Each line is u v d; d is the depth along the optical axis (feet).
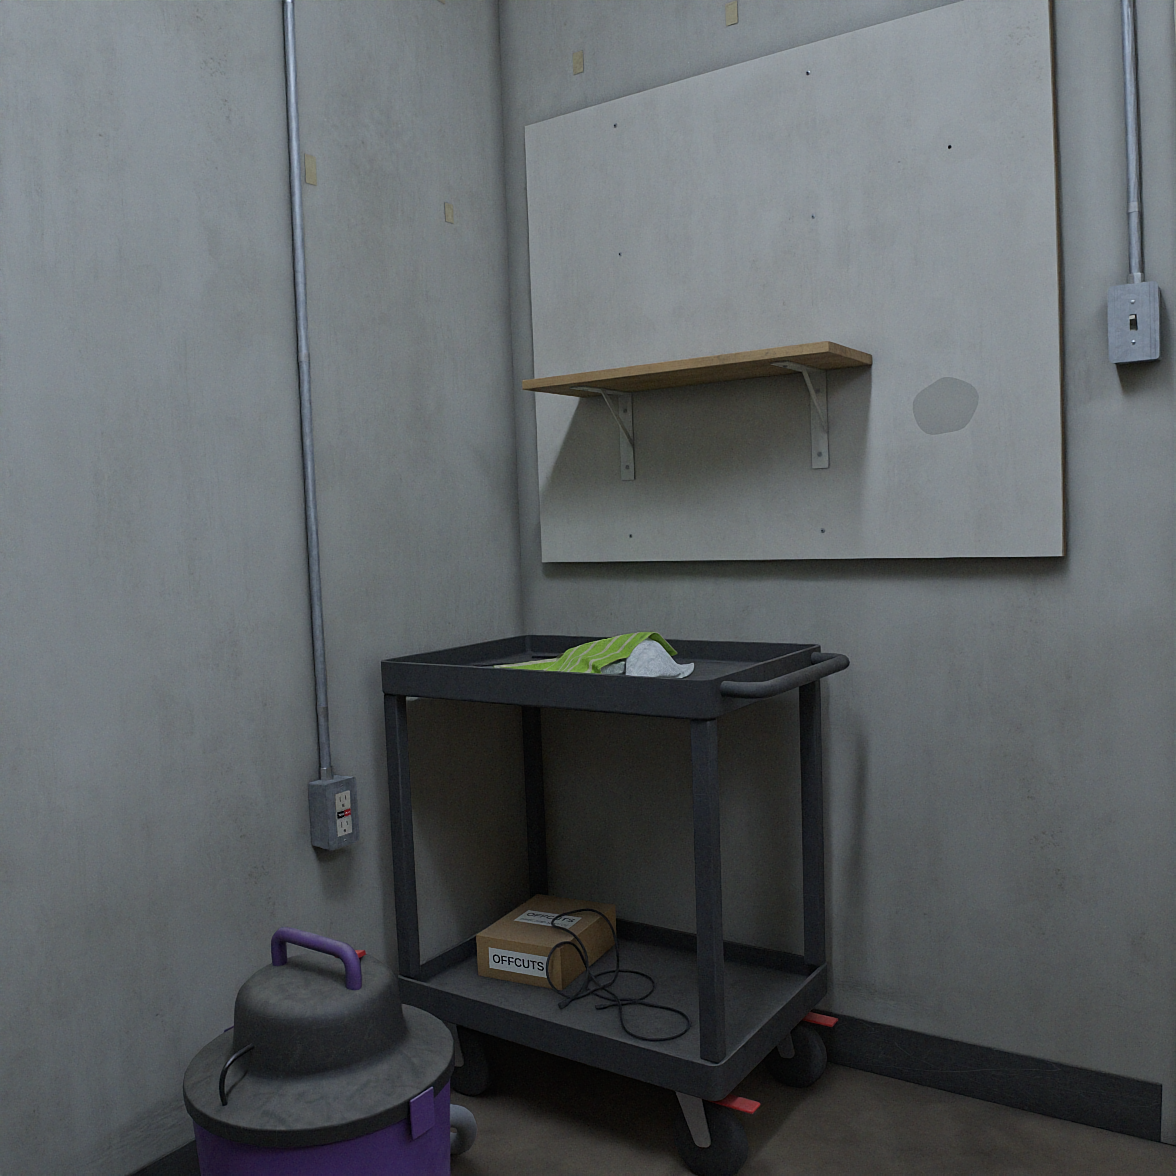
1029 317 5.501
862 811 6.327
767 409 6.365
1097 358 5.427
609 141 6.832
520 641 7.332
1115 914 5.571
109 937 4.997
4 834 4.586
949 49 5.612
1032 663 5.723
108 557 4.998
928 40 5.669
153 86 5.159
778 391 6.317
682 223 6.586
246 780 5.659
